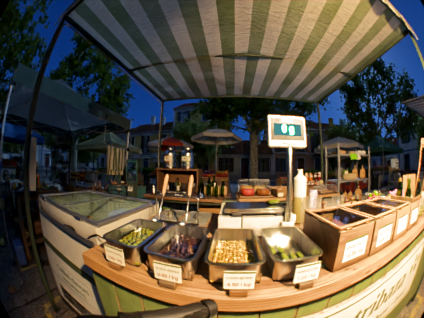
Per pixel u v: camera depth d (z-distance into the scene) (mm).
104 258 364
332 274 287
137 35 1168
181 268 355
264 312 294
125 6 790
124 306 336
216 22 1136
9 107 990
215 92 2746
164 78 2112
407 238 202
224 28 1216
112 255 343
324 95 2335
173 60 1668
